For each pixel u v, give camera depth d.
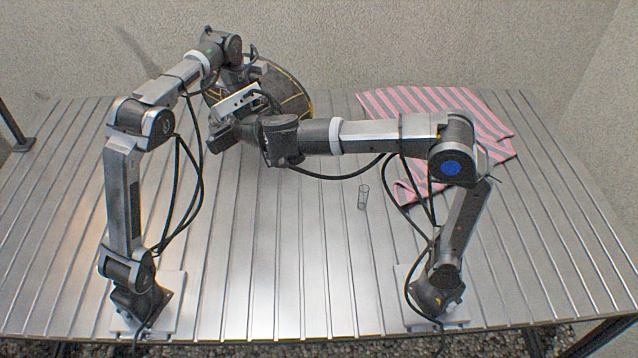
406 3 1.248
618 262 0.869
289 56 1.373
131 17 1.229
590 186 1.044
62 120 1.235
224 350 1.515
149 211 0.974
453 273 0.670
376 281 0.859
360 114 1.255
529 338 1.323
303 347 1.529
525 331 1.350
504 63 1.425
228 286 0.847
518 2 1.249
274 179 1.054
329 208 0.987
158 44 1.307
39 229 0.927
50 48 1.281
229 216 0.966
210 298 0.814
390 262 0.879
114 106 0.619
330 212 0.978
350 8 1.254
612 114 1.326
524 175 1.072
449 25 1.309
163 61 1.356
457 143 0.489
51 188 1.035
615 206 1.327
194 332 0.766
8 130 1.527
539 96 1.543
